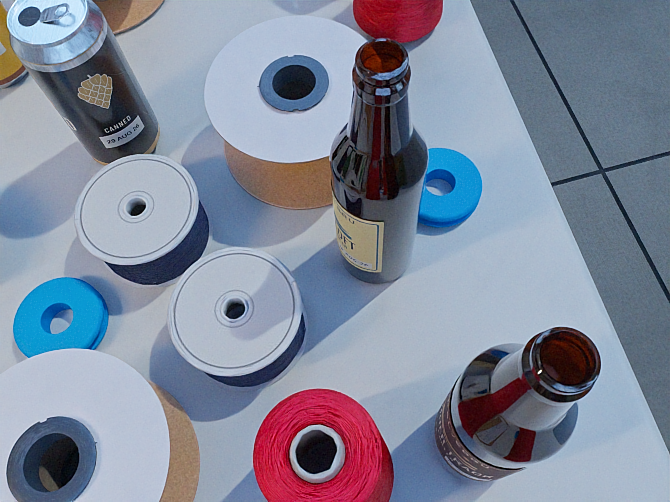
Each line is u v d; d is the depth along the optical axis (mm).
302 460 449
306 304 497
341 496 305
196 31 618
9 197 549
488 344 477
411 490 437
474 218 521
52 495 369
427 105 570
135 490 371
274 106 477
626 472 436
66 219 538
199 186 545
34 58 422
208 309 443
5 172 560
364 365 475
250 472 447
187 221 473
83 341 475
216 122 477
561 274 497
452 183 528
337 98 481
